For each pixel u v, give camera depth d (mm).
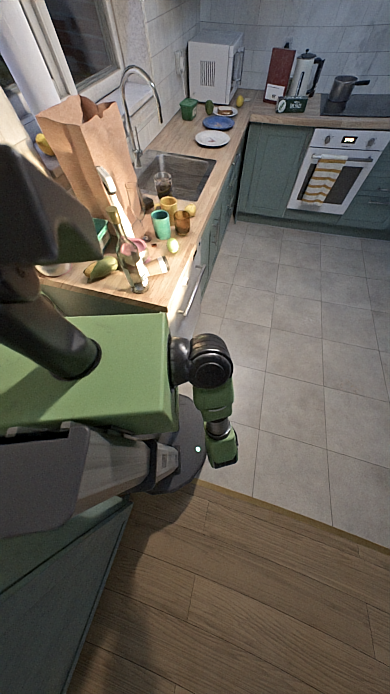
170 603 1047
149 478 510
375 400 1539
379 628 1037
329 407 1506
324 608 1053
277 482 1277
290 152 1982
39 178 154
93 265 816
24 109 953
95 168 768
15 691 547
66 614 693
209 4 1860
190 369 386
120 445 338
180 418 1203
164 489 1038
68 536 641
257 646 997
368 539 1171
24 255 152
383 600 1075
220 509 1210
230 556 1121
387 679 980
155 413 299
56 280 849
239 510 1209
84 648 993
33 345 235
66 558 578
